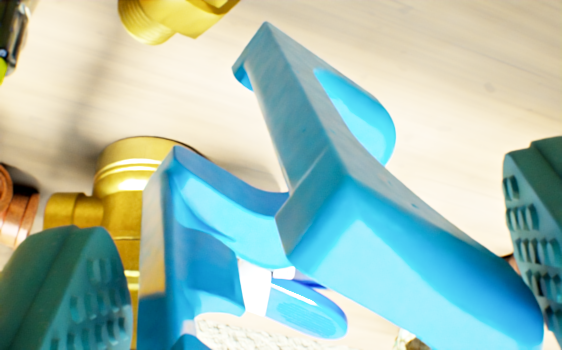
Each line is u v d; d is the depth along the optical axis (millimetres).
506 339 84
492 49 296
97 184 347
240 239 143
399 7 279
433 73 309
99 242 102
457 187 380
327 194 77
